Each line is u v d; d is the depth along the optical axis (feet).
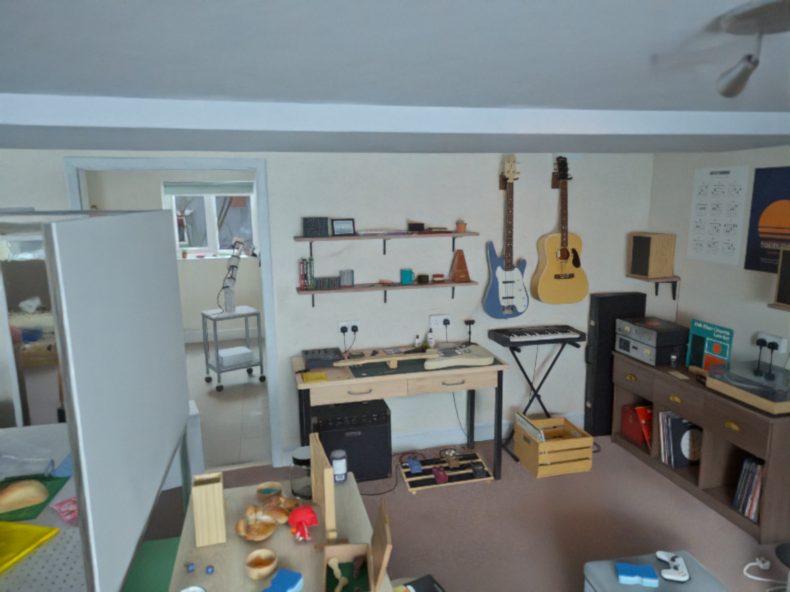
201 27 3.500
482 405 13.456
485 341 13.170
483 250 12.745
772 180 10.387
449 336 12.923
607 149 10.048
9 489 5.759
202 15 3.272
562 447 11.728
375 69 4.690
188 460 8.402
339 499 6.507
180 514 10.664
